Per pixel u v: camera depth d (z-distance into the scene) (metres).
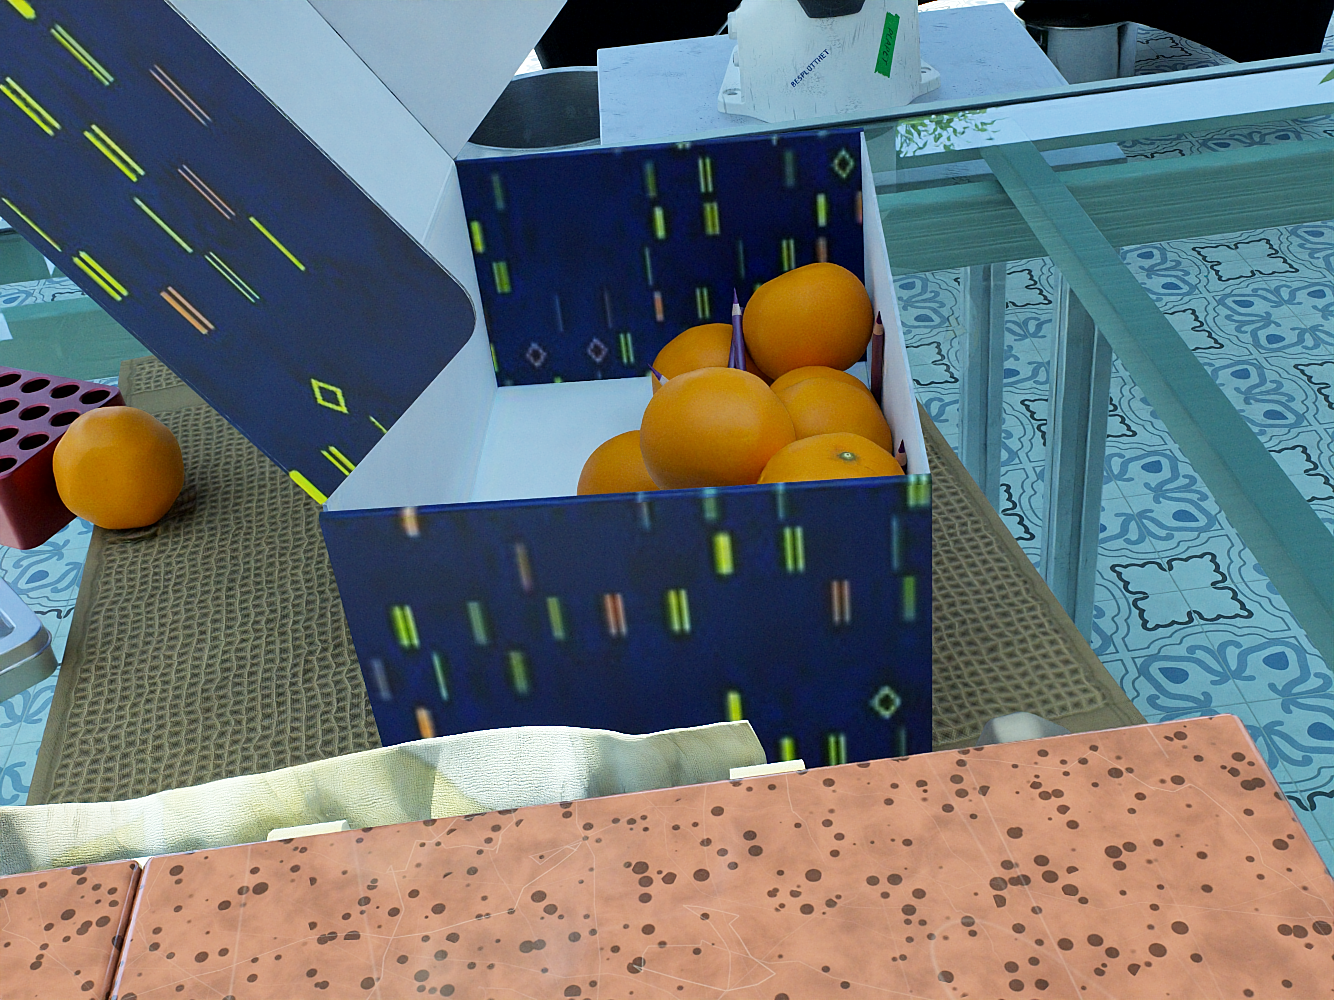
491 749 0.360
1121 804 0.295
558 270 0.770
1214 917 0.271
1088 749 0.308
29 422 0.747
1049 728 0.329
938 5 3.704
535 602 0.514
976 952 0.270
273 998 0.278
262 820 0.342
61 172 0.428
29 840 0.355
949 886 0.283
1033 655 0.598
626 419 0.770
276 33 0.651
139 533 0.727
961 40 1.367
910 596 0.507
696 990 0.270
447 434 0.684
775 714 0.539
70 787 0.591
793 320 0.679
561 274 0.771
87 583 0.702
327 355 0.455
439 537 0.499
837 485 0.483
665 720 0.542
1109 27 2.908
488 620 0.519
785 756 0.551
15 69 0.407
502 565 0.505
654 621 0.517
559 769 0.358
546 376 0.805
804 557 0.499
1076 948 0.269
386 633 0.524
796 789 0.307
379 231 0.420
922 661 0.523
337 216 0.419
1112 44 2.932
